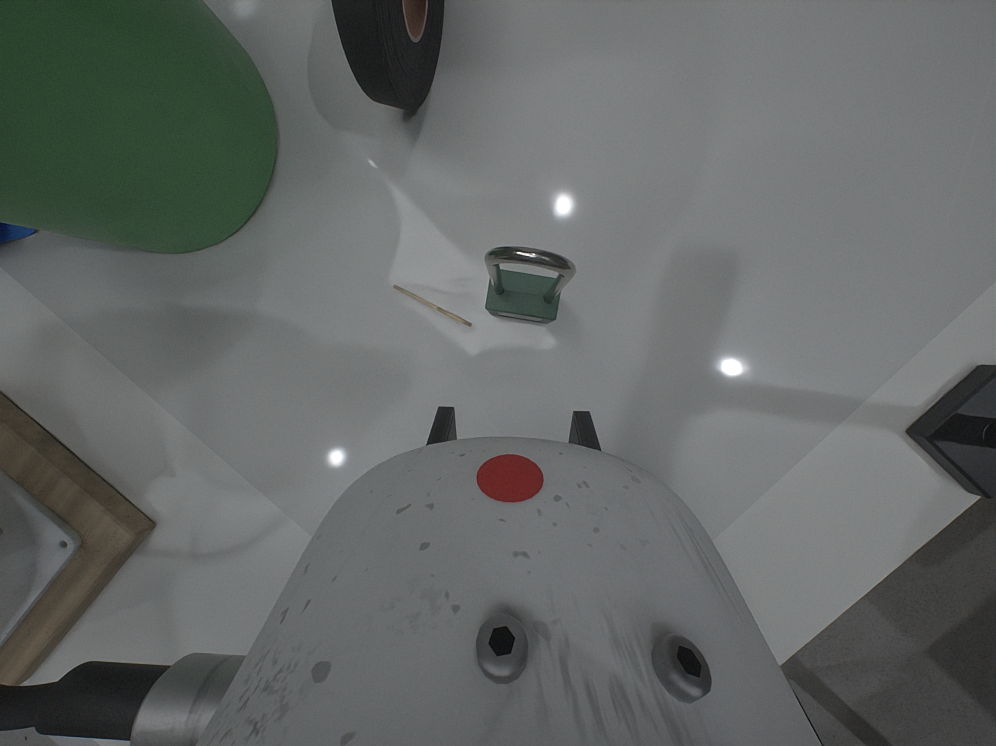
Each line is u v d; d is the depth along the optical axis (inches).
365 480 2.34
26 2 4.11
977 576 40.38
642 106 8.14
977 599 40.67
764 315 8.51
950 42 7.71
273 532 9.78
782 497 8.99
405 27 6.46
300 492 9.58
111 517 9.28
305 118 8.53
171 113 5.99
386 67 6.21
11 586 8.79
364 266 8.84
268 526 9.77
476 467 2.07
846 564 9.09
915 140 7.95
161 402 9.50
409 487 2.03
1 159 4.77
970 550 40.11
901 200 8.09
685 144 8.19
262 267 8.97
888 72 7.83
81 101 4.92
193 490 9.76
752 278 8.43
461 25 8.15
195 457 9.65
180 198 7.00
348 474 9.46
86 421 9.69
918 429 8.41
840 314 8.42
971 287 8.22
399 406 9.19
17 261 9.27
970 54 7.71
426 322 8.92
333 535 1.98
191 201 7.22
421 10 7.05
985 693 41.83
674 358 8.72
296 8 8.28
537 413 9.03
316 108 8.50
